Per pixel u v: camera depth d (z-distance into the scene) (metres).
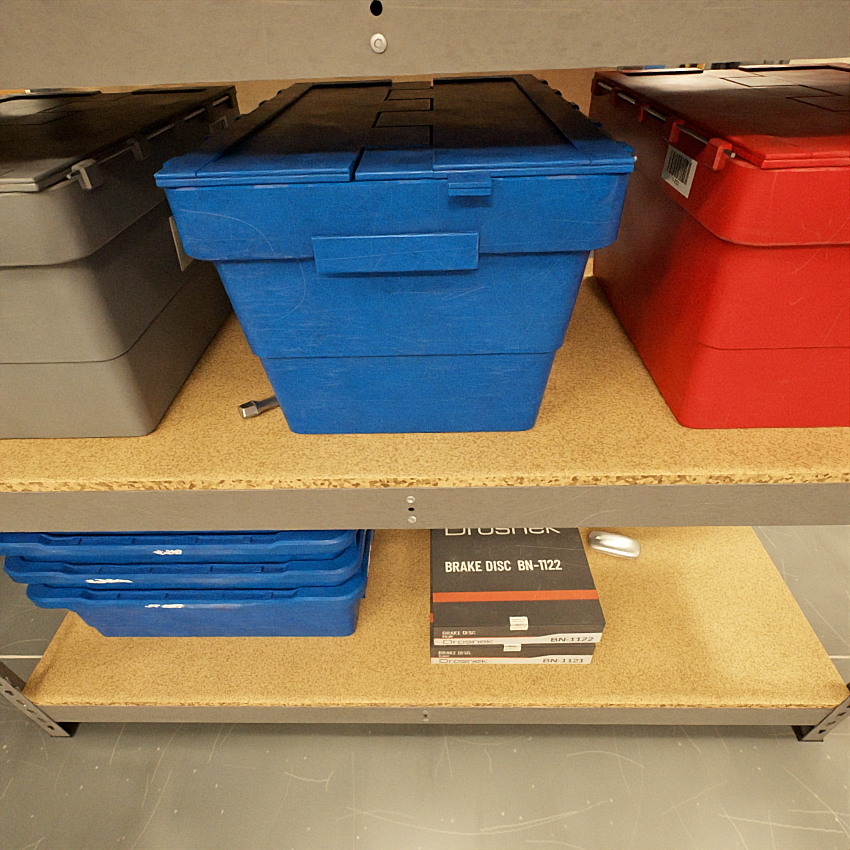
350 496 0.597
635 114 0.614
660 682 0.955
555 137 0.480
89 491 0.600
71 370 0.568
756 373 0.558
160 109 0.664
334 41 0.330
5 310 0.511
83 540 0.819
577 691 0.947
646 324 0.703
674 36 0.326
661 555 1.167
